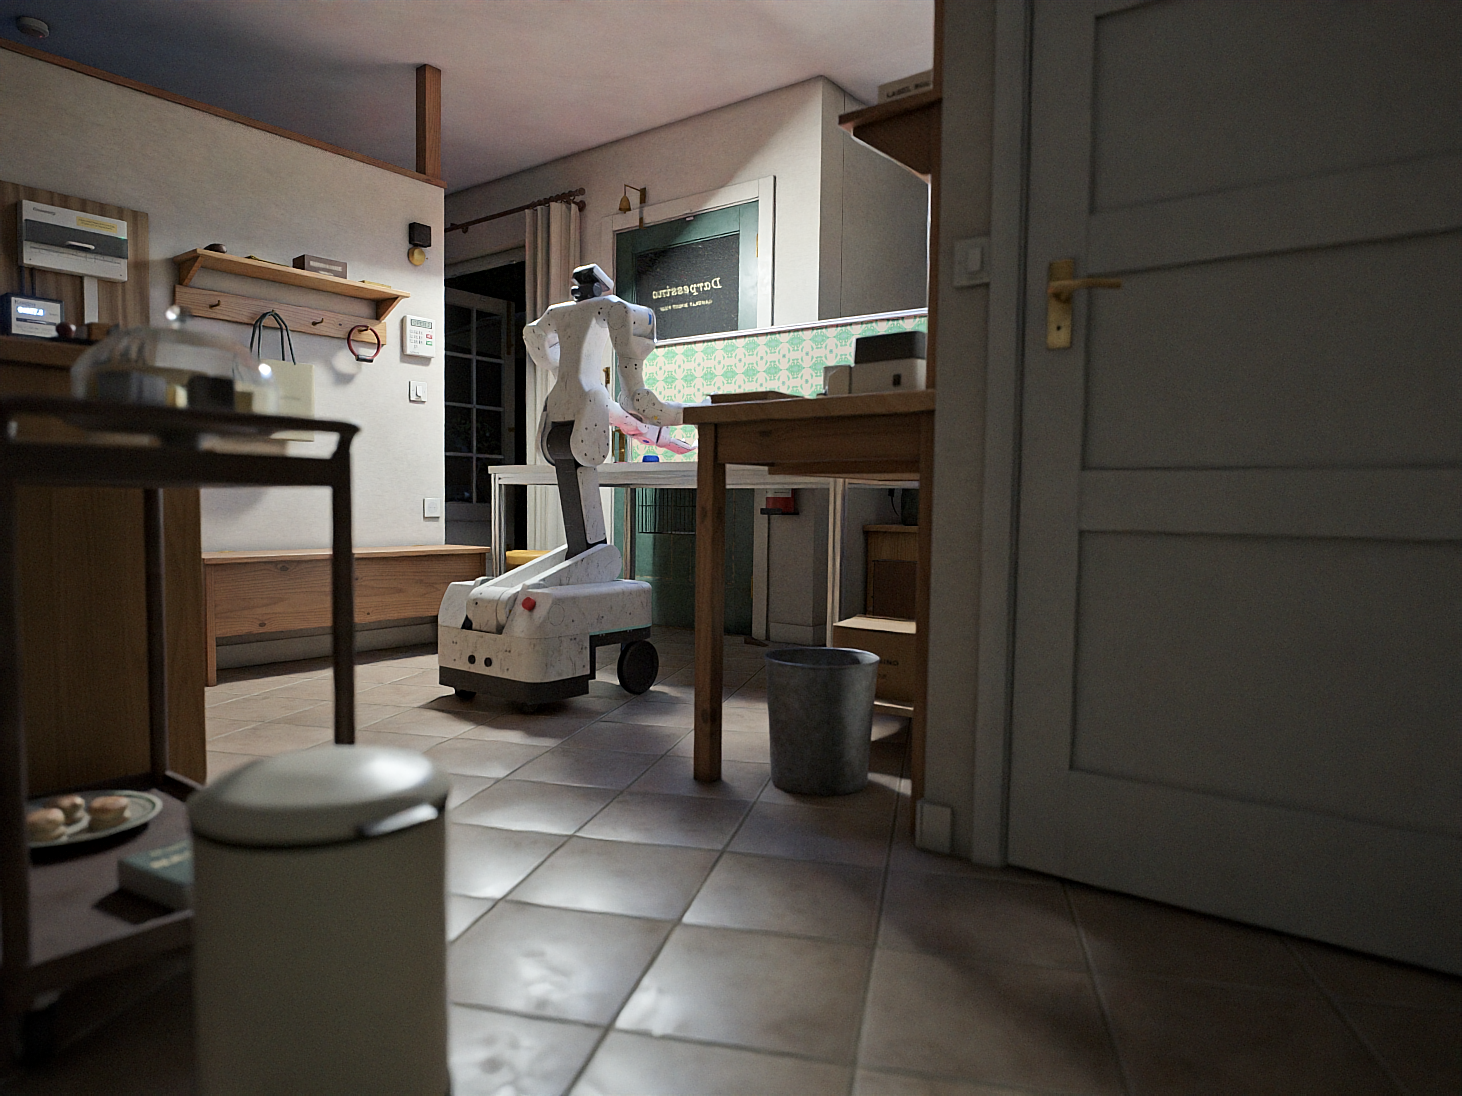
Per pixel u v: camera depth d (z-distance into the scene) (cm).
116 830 137.6
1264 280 139.9
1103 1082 104.4
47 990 99.4
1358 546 133.9
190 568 178.4
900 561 409.4
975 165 165.6
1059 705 160.4
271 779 88.2
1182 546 148.6
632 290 491.9
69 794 157.6
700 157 458.4
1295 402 138.1
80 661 164.3
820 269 420.1
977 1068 106.9
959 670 171.3
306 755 95.1
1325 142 134.3
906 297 487.9
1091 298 155.7
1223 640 145.4
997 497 164.2
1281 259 138.4
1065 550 158.7
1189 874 148.4
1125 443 153.3
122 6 359.3
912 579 404.7
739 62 403.4
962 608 170.5
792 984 125.5
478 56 400.4
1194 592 147.7
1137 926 144.0
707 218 457.7
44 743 160.4
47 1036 102.4
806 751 206.8
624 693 316.5
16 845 96.8
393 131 483.5
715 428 211.6
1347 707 135.5
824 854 172.8
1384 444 131.5
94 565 165.3
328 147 371.3
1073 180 155.4
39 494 158.1
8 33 380.0
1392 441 130.9
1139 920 146.1
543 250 507.4
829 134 420.9
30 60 291.7
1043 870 163.2
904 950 136.0
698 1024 115.5
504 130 481.2
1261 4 138.4
